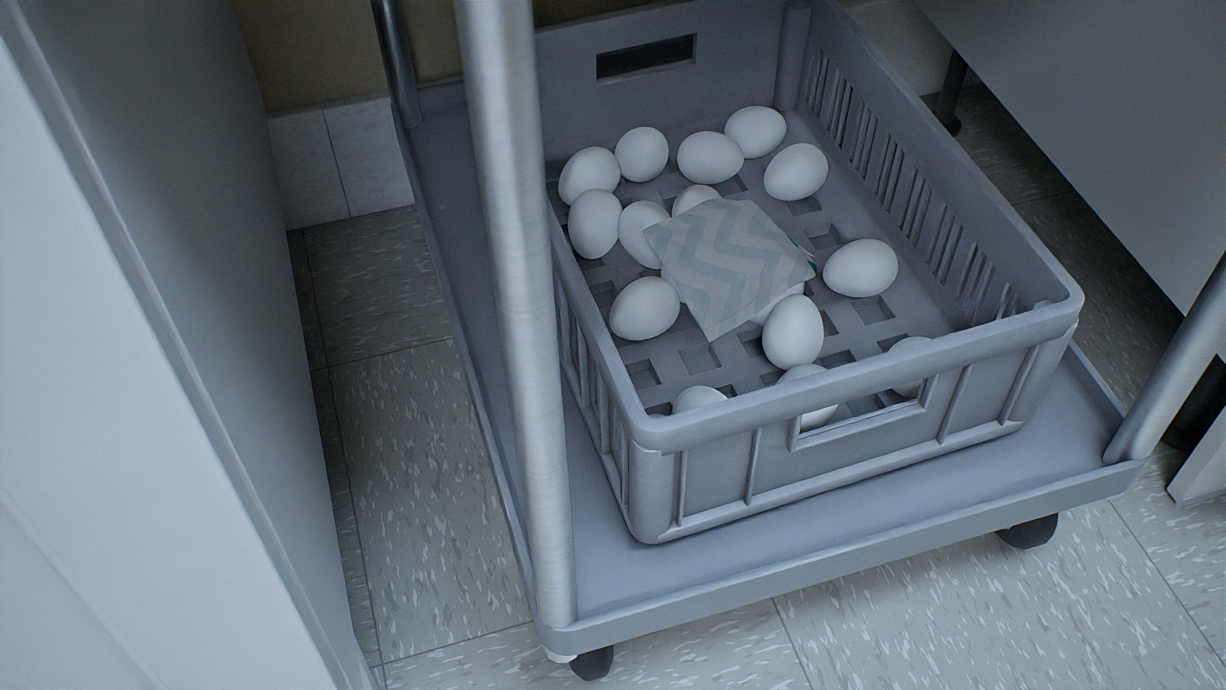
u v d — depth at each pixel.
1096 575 0.877
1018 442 0.778
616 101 0.937
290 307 0.801
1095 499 0.760
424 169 0.971
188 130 0.515
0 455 0.366
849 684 0.822
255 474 0.465
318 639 0.541
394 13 0.917
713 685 0.822
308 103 1.050
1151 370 1.009
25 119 0.279
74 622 0.464
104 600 0.446
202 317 0.431
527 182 0.392
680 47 1.060
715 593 0.688
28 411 0.355
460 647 0.844
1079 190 0.941
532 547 0.601
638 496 0.671
